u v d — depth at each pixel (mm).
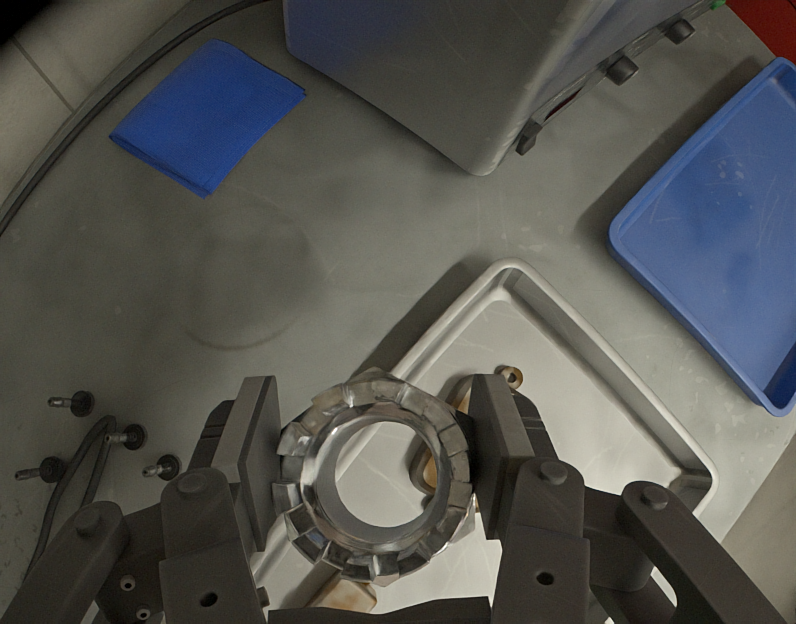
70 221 184
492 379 114
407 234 279
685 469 400
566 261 320
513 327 323
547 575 72
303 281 267
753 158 329
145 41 144
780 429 430
